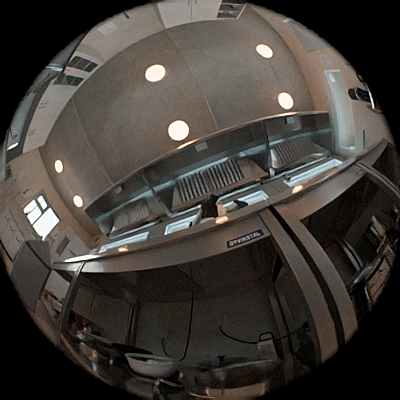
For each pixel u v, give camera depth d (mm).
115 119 1420
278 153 1593
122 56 750
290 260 212
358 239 387
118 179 1981
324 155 1359
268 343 232
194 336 517
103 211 2225
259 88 1261
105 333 513
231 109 1445
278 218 351
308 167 1471
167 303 813
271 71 1032
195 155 1796
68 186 1910
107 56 595
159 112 1471
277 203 364
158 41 698
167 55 922
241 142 1704
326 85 594
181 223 1785
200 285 681
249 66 1041
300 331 263
